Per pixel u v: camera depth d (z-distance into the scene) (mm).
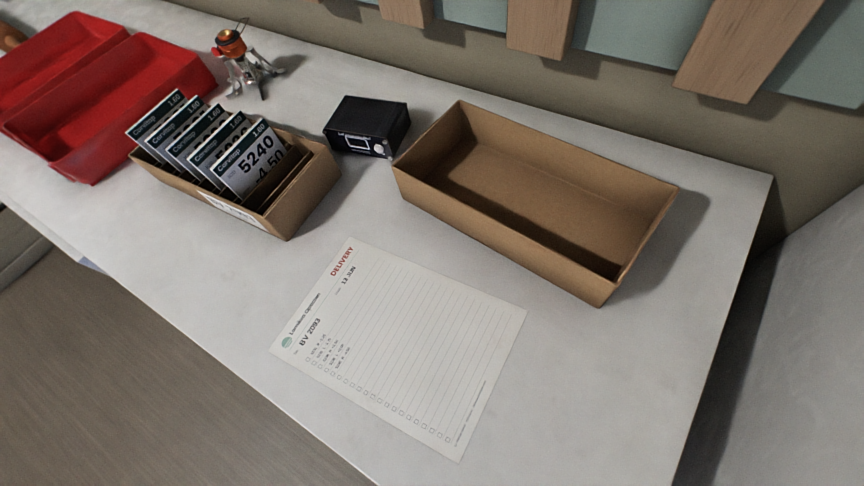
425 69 533
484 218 343
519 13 347
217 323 390
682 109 386
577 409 308
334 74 566
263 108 549
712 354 314
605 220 384
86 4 795
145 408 1283
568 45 361
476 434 309
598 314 343
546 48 361
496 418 313
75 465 1223
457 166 444
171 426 1242
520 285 366
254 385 354
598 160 360
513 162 436
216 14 703
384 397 333
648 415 299
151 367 1352
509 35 370
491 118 408
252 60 612
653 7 308
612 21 332
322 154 420
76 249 507
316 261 411
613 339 331
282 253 422
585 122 454
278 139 435
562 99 453
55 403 1335
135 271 437
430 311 365
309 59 593
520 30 360
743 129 370
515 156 433
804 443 264
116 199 499
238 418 1225
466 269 382
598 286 311
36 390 1370
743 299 465
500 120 402
